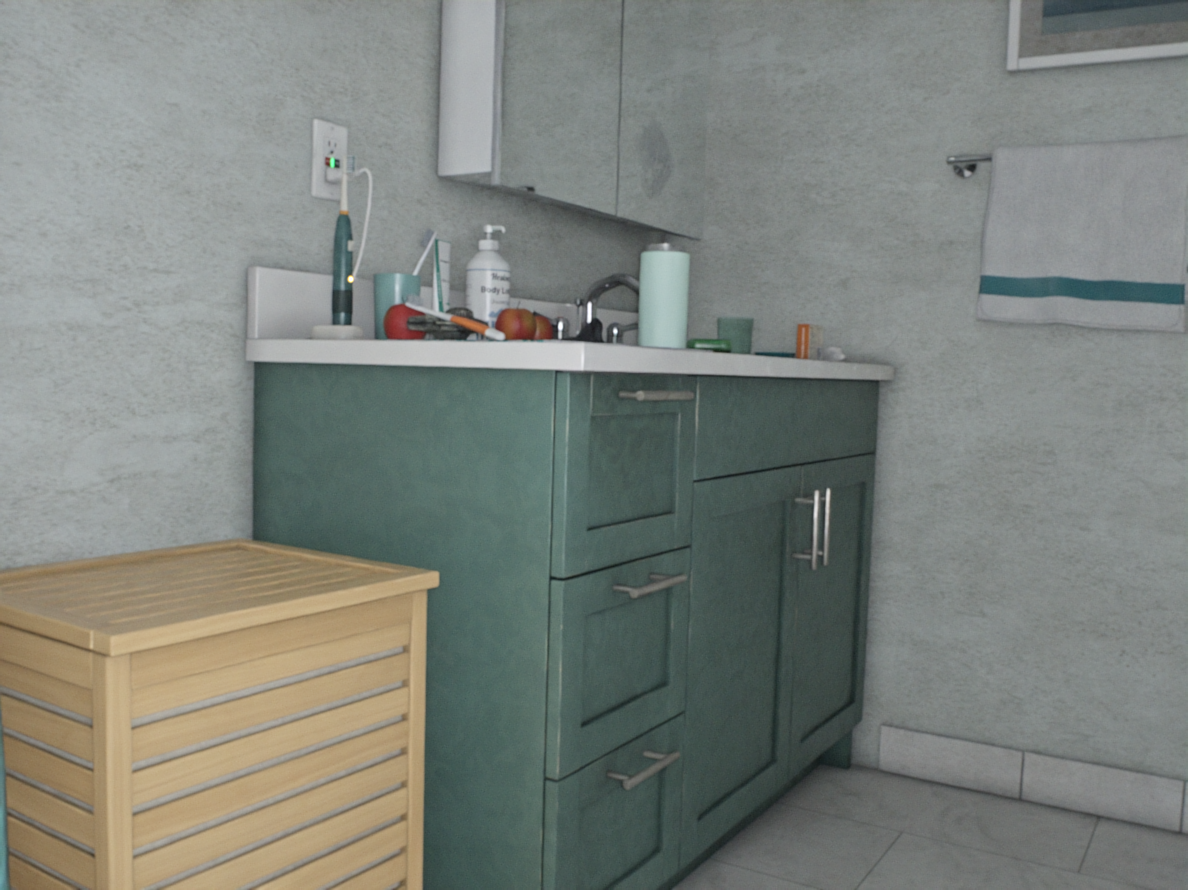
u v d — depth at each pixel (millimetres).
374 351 1384
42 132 1236
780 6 2364
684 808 1583
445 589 1357
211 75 1431
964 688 2221
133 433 1367
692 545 1552
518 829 1314
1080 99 2057
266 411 1512
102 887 924
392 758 1212
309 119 1583
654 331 1662
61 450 1284
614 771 1380
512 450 1294
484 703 1333
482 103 1777
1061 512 2109
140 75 1340
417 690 1231
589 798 1347
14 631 985
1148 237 1927
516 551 1297
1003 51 2126
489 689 1328
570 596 1280
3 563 1230
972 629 2208
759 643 1809
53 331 1265
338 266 1518
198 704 999
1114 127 2028
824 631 2087
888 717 2307
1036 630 2142
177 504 1430
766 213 2404
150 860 954
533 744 1297
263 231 1525
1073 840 1972
